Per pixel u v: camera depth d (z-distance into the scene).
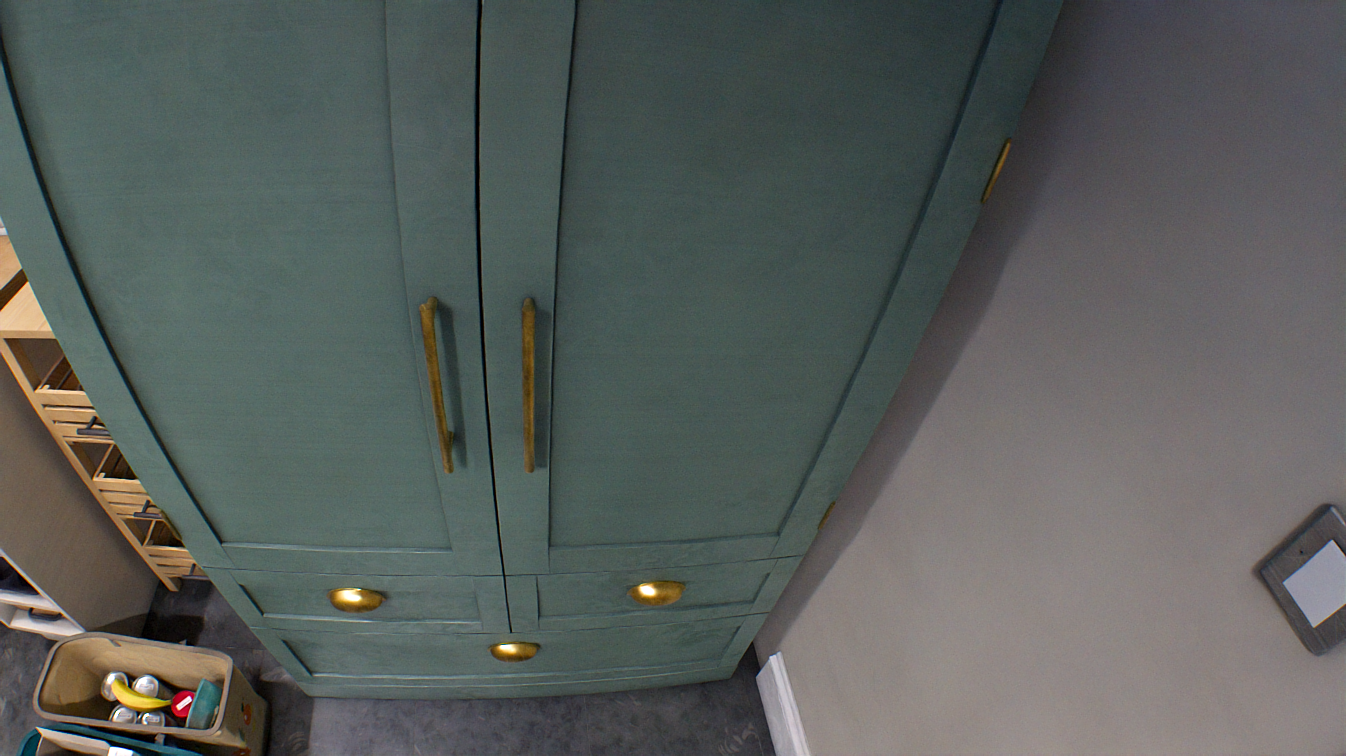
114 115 0.381
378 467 0.704
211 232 0.471
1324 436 0.311
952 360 0.783
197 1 0.349
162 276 0.485
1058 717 0.539
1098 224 0.539
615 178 0.522
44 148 0.375
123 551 1.119
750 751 1.251
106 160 0.402
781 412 0.761
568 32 0.427
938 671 0.760
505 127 0.466
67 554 0.913
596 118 0.484
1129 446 0.500
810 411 0.771
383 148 0.463
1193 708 0.385
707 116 0.499
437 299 0.558
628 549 0.897
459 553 0.837
